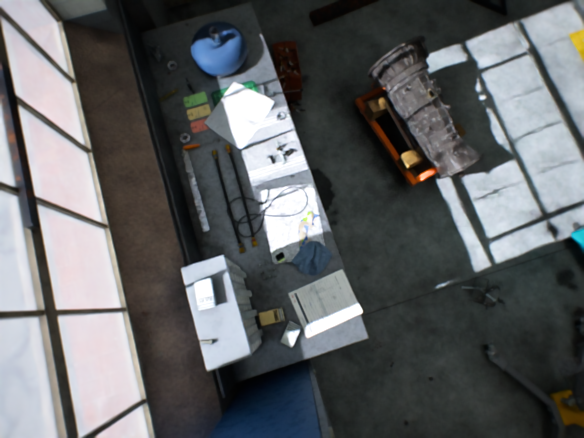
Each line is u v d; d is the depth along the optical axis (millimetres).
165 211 1574
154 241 1499
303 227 1849
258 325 1771
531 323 2622
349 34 3116
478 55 3060
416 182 2686
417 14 3147
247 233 1864
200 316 1363
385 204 2812
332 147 2911
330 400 2534
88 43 1639
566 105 2959
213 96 2018
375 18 3144
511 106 2963
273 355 1743
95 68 1616
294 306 1787
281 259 1753
